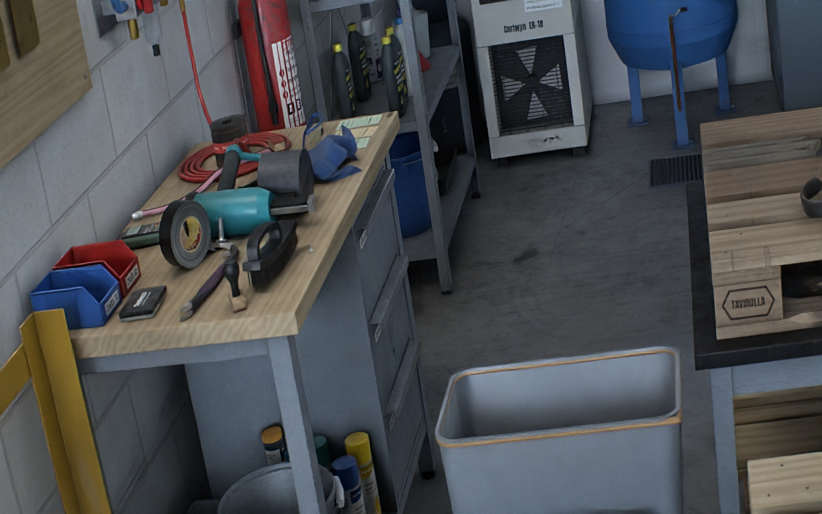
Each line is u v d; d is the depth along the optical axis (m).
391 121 3.557
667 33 5.628
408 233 5.056
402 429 3.541
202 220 2.932
